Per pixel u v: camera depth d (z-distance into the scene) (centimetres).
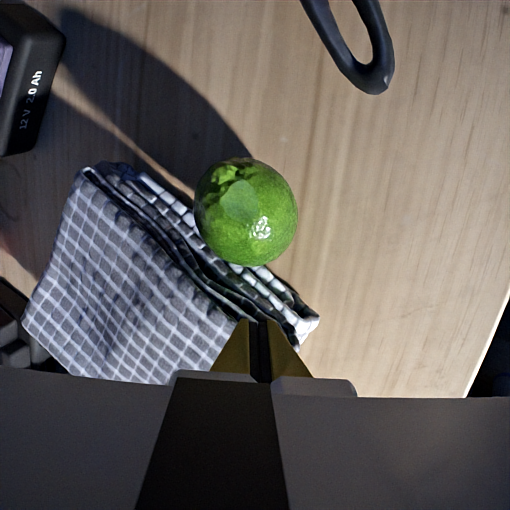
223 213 21.3
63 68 31.0
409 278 24.8
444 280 23.9
